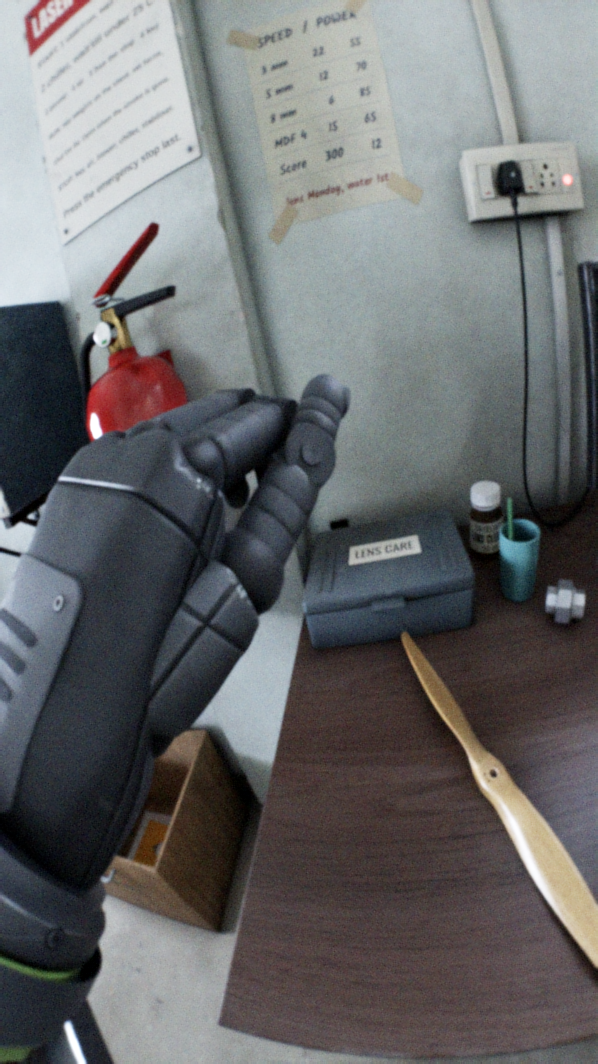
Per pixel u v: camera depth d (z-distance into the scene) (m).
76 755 0.052
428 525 0.510
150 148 0.406
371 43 0.373
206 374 0.525
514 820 0.225
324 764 0.333
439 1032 0.136
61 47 0.345
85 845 0.051
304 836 0.277
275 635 0.683
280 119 0.438
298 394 0.595
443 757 0.301
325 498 0.653
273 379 0.592
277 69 0.407
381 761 0.319
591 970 0.128
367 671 0.418
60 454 0.578
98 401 0.391
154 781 1.058
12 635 0.059
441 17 0.339
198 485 0.074
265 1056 0.477
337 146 0.444
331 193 0.472
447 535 0.475
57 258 0.559
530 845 0.205
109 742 0.056
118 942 0.707
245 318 0.493
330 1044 0.145
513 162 0.362
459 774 0.283
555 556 0.468
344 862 0.250
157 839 0.967
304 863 0.257
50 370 0.562
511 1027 0.124
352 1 0.349
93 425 0.397
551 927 0.160
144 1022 0.538
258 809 1.025
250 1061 0.470
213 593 0.073
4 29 0.379
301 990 0.176
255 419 0.094
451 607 0.415
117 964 0.655
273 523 0.085
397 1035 0.141
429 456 0.595
